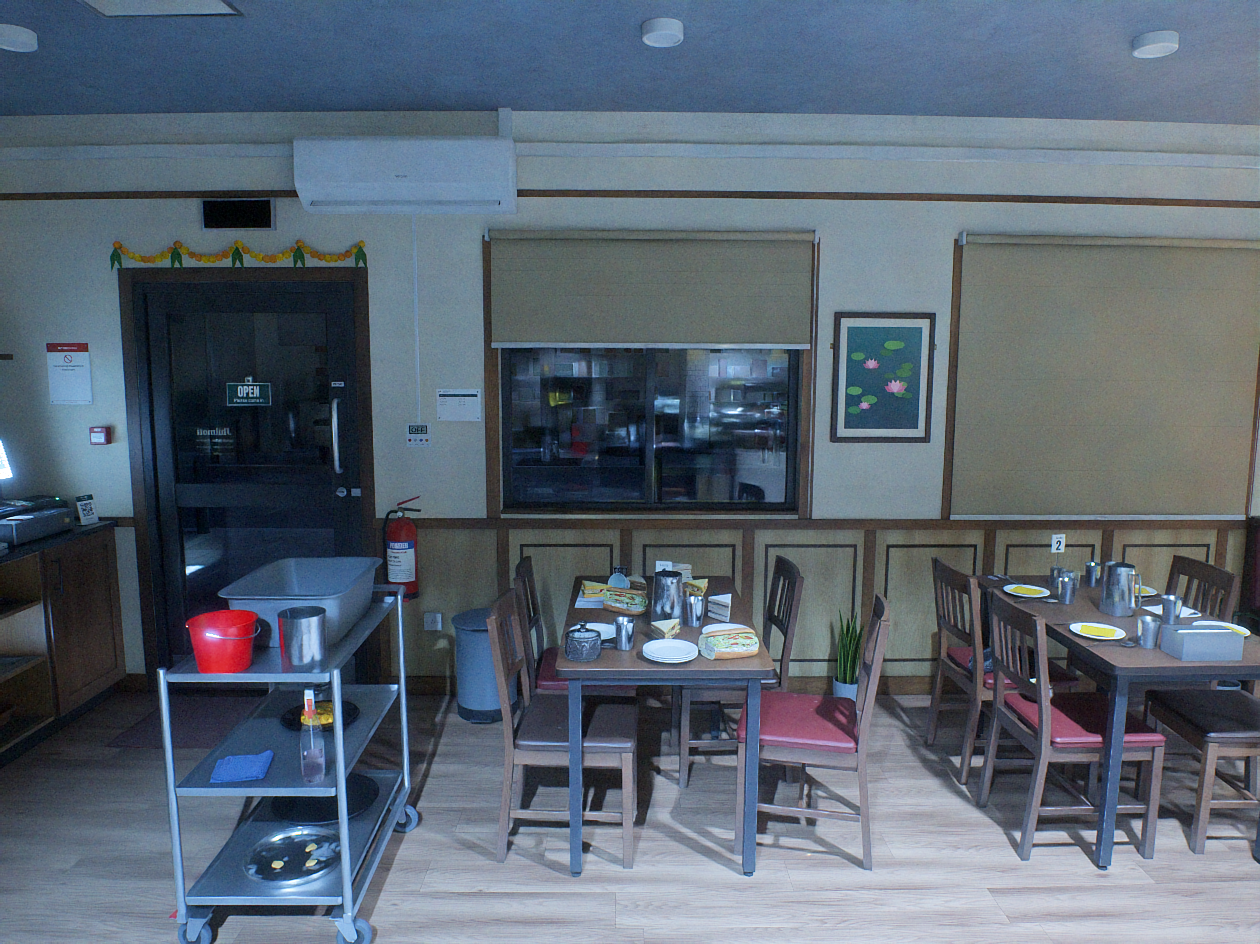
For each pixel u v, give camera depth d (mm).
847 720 2984
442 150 3830
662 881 2795
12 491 4234
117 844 2962
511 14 2894
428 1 2785
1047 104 3827
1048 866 2865
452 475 4247
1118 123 4053
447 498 4261
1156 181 4097
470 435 4222
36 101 3782
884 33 3037
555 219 4094
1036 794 2871
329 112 4012
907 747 3791
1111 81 3494
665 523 4266
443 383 4188
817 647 4376
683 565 3732
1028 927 2547
